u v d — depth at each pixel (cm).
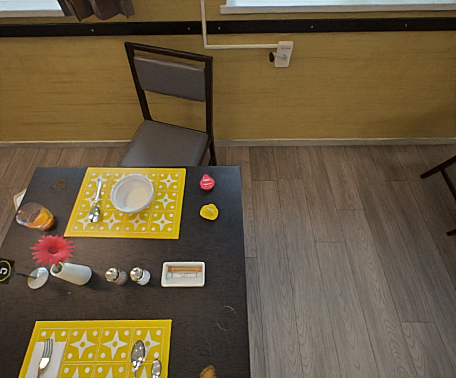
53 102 151.1
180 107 155.1
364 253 147.2
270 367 120.2
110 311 66.7
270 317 130.9
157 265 72.6
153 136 134.8
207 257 73.6
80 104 152.6
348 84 139.9
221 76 134.9
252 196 167.0
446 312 131.2
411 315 130.7
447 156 181.7
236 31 112.2
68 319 65.8
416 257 145.7
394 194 166.6
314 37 116.1
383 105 154.1
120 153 186.6
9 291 69.5
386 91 144.4
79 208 81.6
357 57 125.2
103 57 124.7
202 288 69.3
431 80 137.7
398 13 106.9
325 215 159.5
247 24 109.5
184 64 110.9
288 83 139.2
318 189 169.2
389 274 141.1
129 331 63.9
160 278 70.8
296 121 166.7
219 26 110.2
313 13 106.8
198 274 70.3
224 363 60.7
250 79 136.7
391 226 155.4
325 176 174.3
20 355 61.9
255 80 137.3
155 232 77.2
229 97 148.1
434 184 170.1
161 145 132.0
